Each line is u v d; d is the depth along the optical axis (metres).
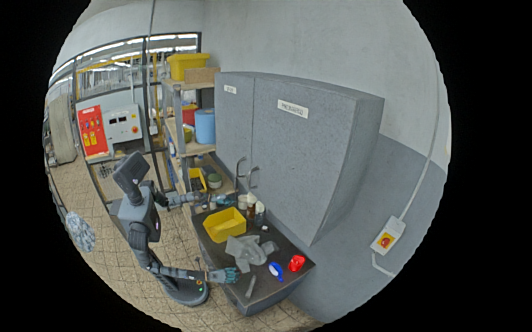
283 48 0.814
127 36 1.319
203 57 1.354
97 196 2.169
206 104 1.919
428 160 0.292
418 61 0.278
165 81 1.408
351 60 0.527
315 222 0.474
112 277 0.881
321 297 0.743
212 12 1.447
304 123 0.468
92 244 1.175
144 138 1.820
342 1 0.456
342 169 0.387
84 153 1.398
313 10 0.592
